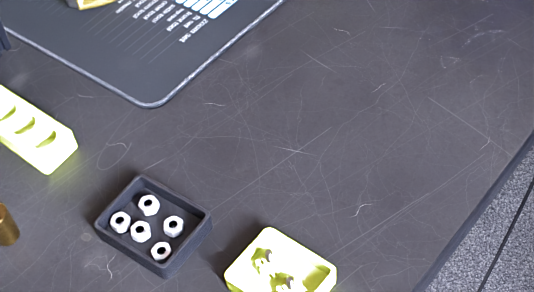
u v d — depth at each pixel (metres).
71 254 0.524
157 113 0.587
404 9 0.645
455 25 0.635
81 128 0.582
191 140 0.572
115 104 0.594
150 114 0.587
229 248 0.524
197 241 0.520
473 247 1.405
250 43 0.625
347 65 0.609
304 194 0.545
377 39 0.625
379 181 0.550
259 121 0.580
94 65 0.612
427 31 0.630
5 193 0.552
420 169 0.556
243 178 0.553
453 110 0.584
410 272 0.513
